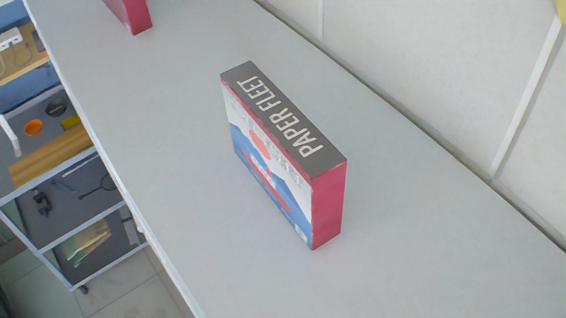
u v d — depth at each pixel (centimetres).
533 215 35.8
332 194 30.4
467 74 34.6
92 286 203.8
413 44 38.3
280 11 54.7
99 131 44.0
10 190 144.4
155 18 56.1
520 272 32.5
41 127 160.7
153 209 37.9
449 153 40.2
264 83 33.3
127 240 206.8
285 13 53.8
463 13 31.9
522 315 30.4
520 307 30.8
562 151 30.0
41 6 60.9
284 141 29.7
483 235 34.8
